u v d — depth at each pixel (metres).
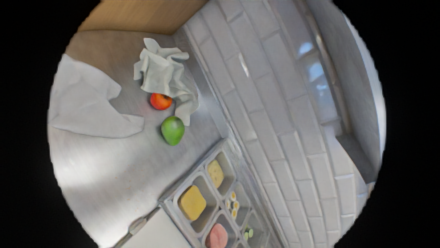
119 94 0.366
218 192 0.553
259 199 0.694
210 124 0.627
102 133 0.301
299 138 0.519
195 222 0.487
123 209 0.300
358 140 0.365
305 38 0.396
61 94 0.254
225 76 0.566
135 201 0.325
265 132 0.572
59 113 0.244
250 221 0.731
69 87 0.270
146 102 0.423
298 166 0.555
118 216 0.287
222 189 0.615
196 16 0.527
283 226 0.710
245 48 0.492
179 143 0.475
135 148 0.363
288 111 0.504
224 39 0.513
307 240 0.668
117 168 0.317
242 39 0.485
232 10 0.461
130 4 0.337
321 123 0.464
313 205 0.582
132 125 0.353
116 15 0.347
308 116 0.474
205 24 0.528
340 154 0.462
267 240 0.736
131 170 0.340
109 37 0.375
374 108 0.182
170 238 0.341
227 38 0.507
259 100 0.539
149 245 0.297
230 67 0.543
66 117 0.258
